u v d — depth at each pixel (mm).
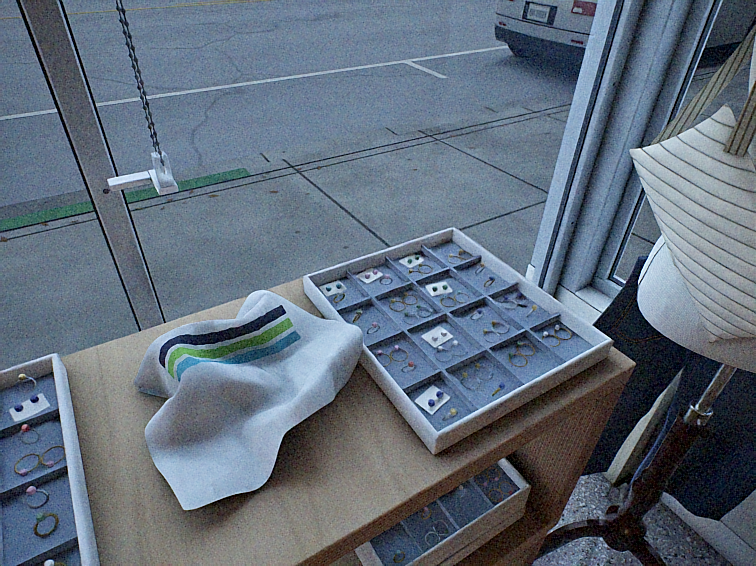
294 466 503
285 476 494
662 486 1015
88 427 537
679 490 1215
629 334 989
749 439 1045
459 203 3031
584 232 1404
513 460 871
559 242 1428
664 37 1076
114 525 453
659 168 659
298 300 715
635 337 991
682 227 653
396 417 553
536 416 557
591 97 1197
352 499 476
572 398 578
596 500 1454
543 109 4600
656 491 1028
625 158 1252
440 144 3863
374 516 463
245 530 451
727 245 607
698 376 1018
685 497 1205
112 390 578
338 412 558
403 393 542
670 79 1148
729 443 1079
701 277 653
